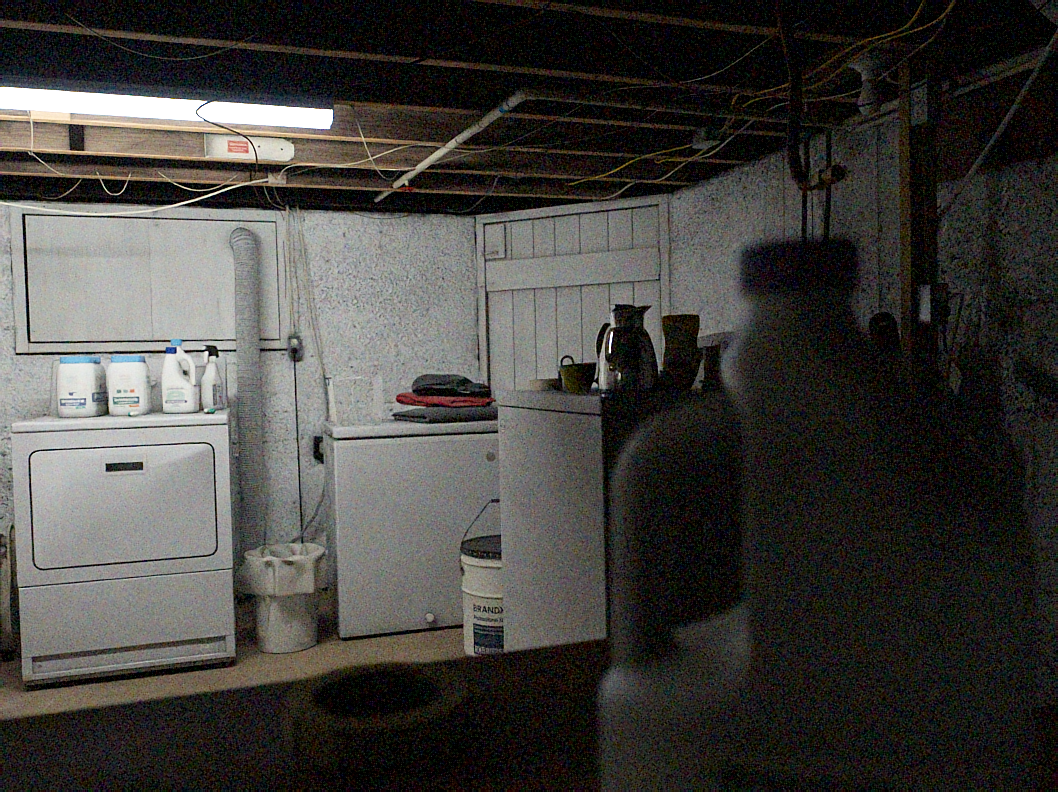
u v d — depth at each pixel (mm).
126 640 3074
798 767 285
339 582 3451
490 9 2264
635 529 335
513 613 2583
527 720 551
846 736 281
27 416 3886
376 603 3495
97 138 3067
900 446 285
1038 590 2262
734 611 363
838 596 280
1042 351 2225
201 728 551
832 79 2461
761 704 288
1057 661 2203
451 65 2264
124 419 3056
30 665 2984
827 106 2866
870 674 278
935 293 2228
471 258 4522
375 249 4356
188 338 4073
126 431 3059
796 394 297
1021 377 2288
